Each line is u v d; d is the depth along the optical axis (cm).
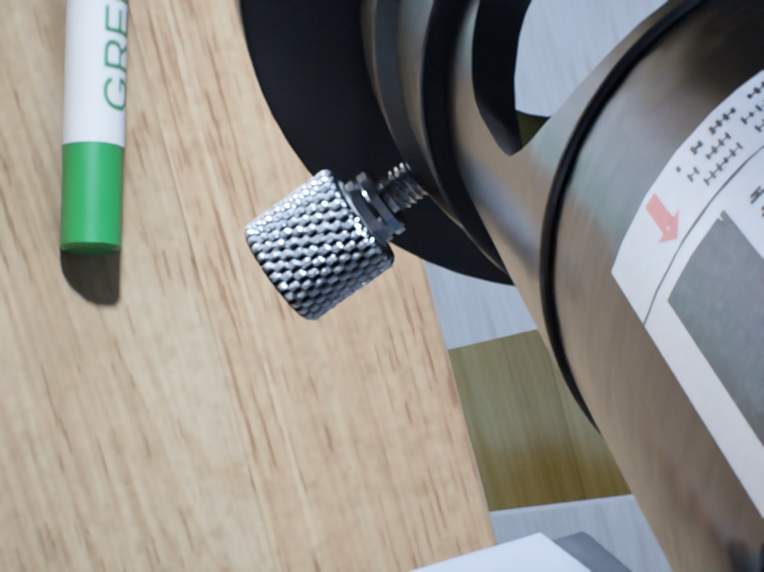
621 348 9.3
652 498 8.9
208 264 40.4
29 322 38.0
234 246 40.8
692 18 10.1
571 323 10.2
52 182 38.7
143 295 39.5
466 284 62.8
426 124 13.4
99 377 38.7
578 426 145.9
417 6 13.5
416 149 14.6
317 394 41.5
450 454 43.3
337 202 14.7
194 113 40.7
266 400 40.8
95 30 38.4
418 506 42.6
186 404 39.7
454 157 13.4
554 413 144.8
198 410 39.9
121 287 39.2
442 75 13.3
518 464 142.3
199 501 39.6
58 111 38.9
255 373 40.7
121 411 38.9
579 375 10.3
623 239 9.5
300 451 41.1
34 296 38.1
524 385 143.5
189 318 40.0
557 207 10.5
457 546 43.1
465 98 12.6
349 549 41.5
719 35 9.8
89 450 38.4
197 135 40.7
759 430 7.6
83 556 38.0
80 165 38.0
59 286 38.5
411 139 14.5
